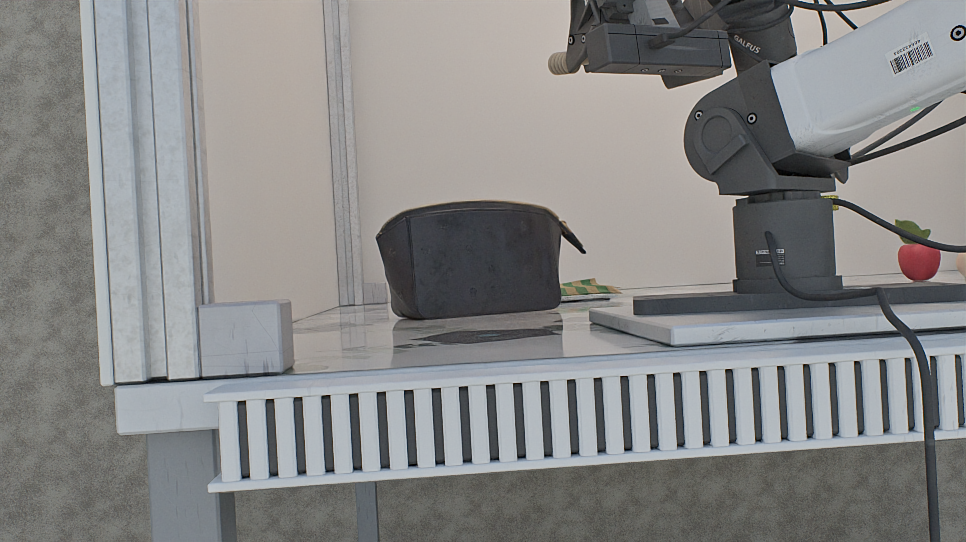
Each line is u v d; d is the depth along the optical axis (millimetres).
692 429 383
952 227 1506
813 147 511
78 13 1608
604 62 595
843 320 432
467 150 1443
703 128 542
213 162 605
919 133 1502
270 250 806
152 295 403
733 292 560
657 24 620
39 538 1601
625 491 1667
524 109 1450
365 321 850
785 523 1686
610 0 627
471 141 1443
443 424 376
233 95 682
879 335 430
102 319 393
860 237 1493
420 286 812
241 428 371
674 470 1673
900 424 390
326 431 374
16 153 1601
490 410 379
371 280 1430
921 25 450
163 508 404
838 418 391
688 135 559
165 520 405
